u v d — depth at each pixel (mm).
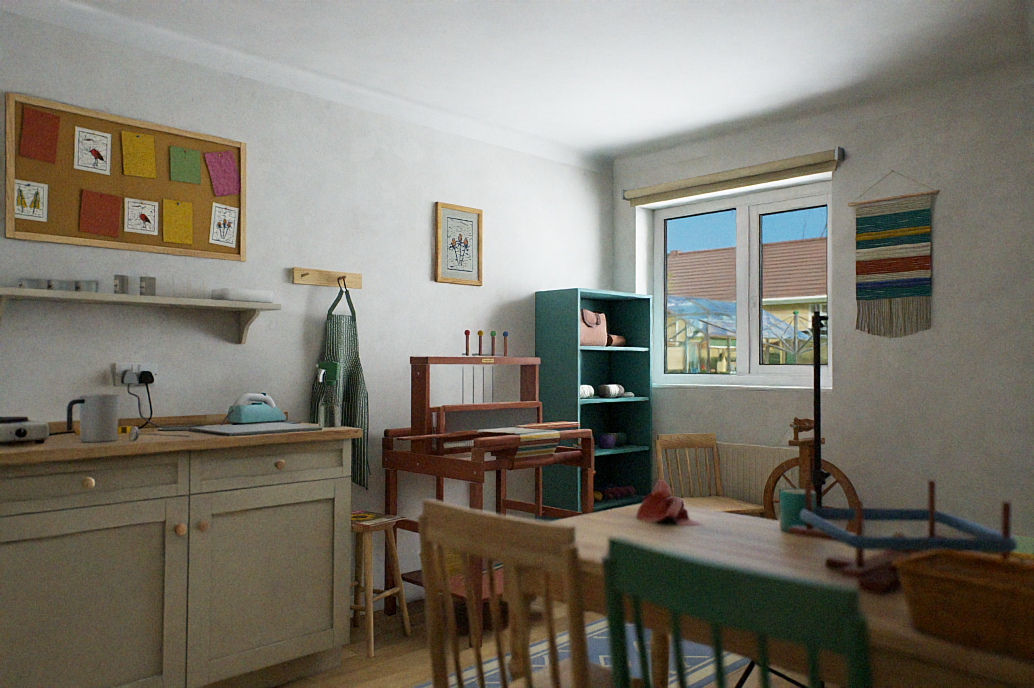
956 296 3557
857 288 3849
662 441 4109
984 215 3485
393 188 3792
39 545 2284
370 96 3680
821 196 4205
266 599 2756
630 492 4632
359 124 3664
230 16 2916
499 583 3500
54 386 2789
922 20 2951
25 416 2729
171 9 2867
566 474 4271
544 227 4518
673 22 2948
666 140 4479
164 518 2513
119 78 2949
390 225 3778
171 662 2527
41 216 2756
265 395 3169
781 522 1921
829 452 3575
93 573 2380
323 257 3525
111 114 2911
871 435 3810
